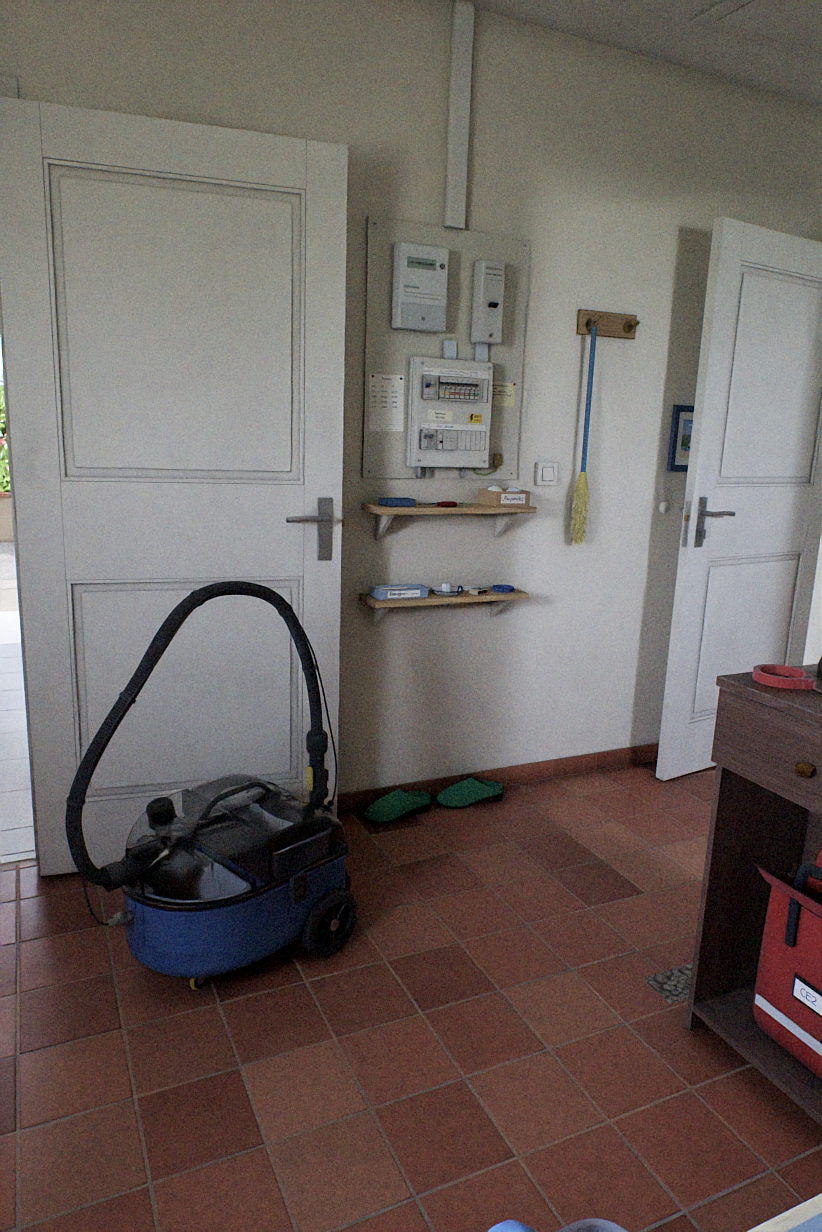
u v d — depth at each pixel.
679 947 2.142
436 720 2.900
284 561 2.361
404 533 2.696
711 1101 1.647
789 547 3.309
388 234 2.456
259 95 2.240
